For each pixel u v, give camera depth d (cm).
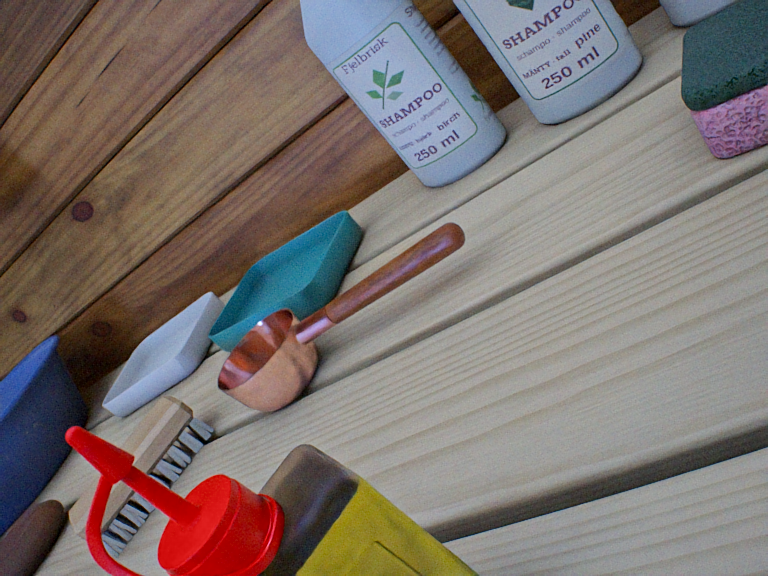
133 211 58.6
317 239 48.3
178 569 11.1
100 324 69.5
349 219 44.5
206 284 62.9
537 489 19.1
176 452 37.5
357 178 52.4
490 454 21.4
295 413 33.3
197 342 50.5
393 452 25.2
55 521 44.3
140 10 46.3
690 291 20.3
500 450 21.2
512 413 22.1
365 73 37.3
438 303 31.3
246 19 45.7
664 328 20.0
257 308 49.2
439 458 23.0
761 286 18.4
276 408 34.1
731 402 16.5
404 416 26.4
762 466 14.6
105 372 74.8
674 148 26.7
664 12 37.7
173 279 63.2
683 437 16.8
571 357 22.1
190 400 46.0
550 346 23.2
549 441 20.0
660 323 20.3
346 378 32.2
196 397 45.6
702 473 15.6
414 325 31.3
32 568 42.7
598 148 31.3
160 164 54.8
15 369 71.7
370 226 46.1
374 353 32.5
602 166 29.8
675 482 16.0
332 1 35.0
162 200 57.2
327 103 48.7
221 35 46.6
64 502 49.8
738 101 21.8
